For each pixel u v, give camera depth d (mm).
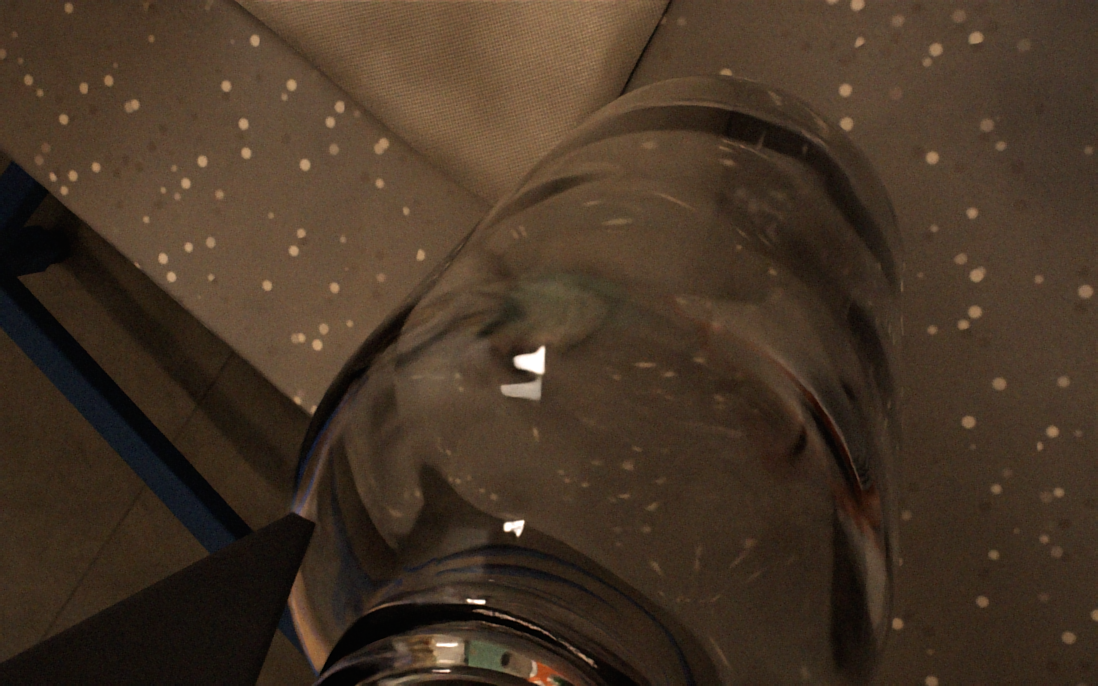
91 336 1345
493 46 221
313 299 241
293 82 235
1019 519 211
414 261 234
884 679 222
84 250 1330
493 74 222
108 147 249
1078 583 210
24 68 251
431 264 233
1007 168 202
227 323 248
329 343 242
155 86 243
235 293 246
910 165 206
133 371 1338
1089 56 196
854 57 206
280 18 232
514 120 223
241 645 62
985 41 200
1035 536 210
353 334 240
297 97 235
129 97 246
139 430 1192
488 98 223
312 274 241
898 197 208
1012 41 199
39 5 248
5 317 1208
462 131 226
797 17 207
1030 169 201
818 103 209
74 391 1199
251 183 241
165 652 59
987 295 206
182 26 240
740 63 211
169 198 247
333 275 239
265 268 243
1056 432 207
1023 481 209
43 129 252
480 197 227
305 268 241
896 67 204
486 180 226
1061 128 199
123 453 1195
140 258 251
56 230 1331
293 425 1293
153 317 1320
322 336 242
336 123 234
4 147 256
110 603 1396
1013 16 198
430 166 230
